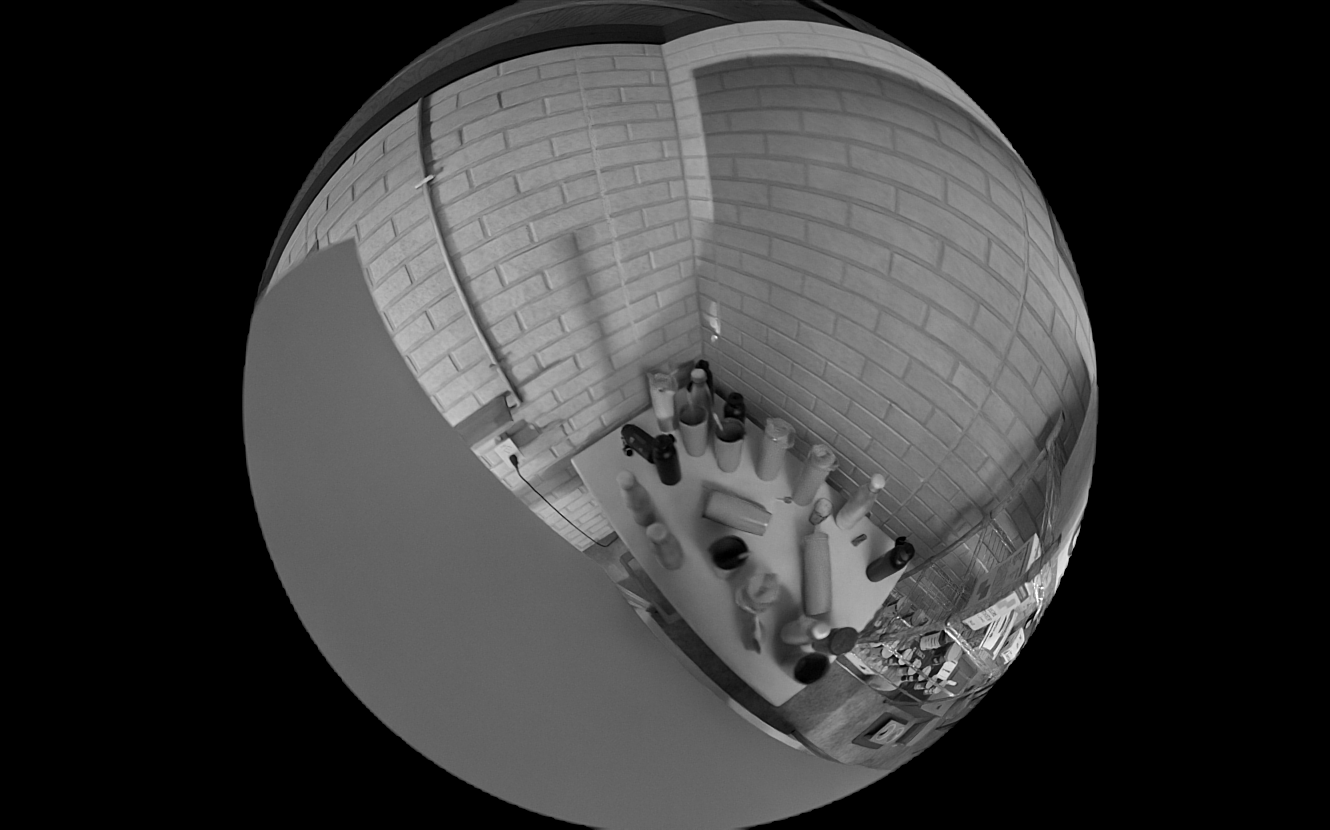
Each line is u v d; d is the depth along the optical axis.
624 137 0.609
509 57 0.218
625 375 1.142
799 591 0.674
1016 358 0.247
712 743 0.170
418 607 0.075
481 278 0.635
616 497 0.968
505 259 0.654
